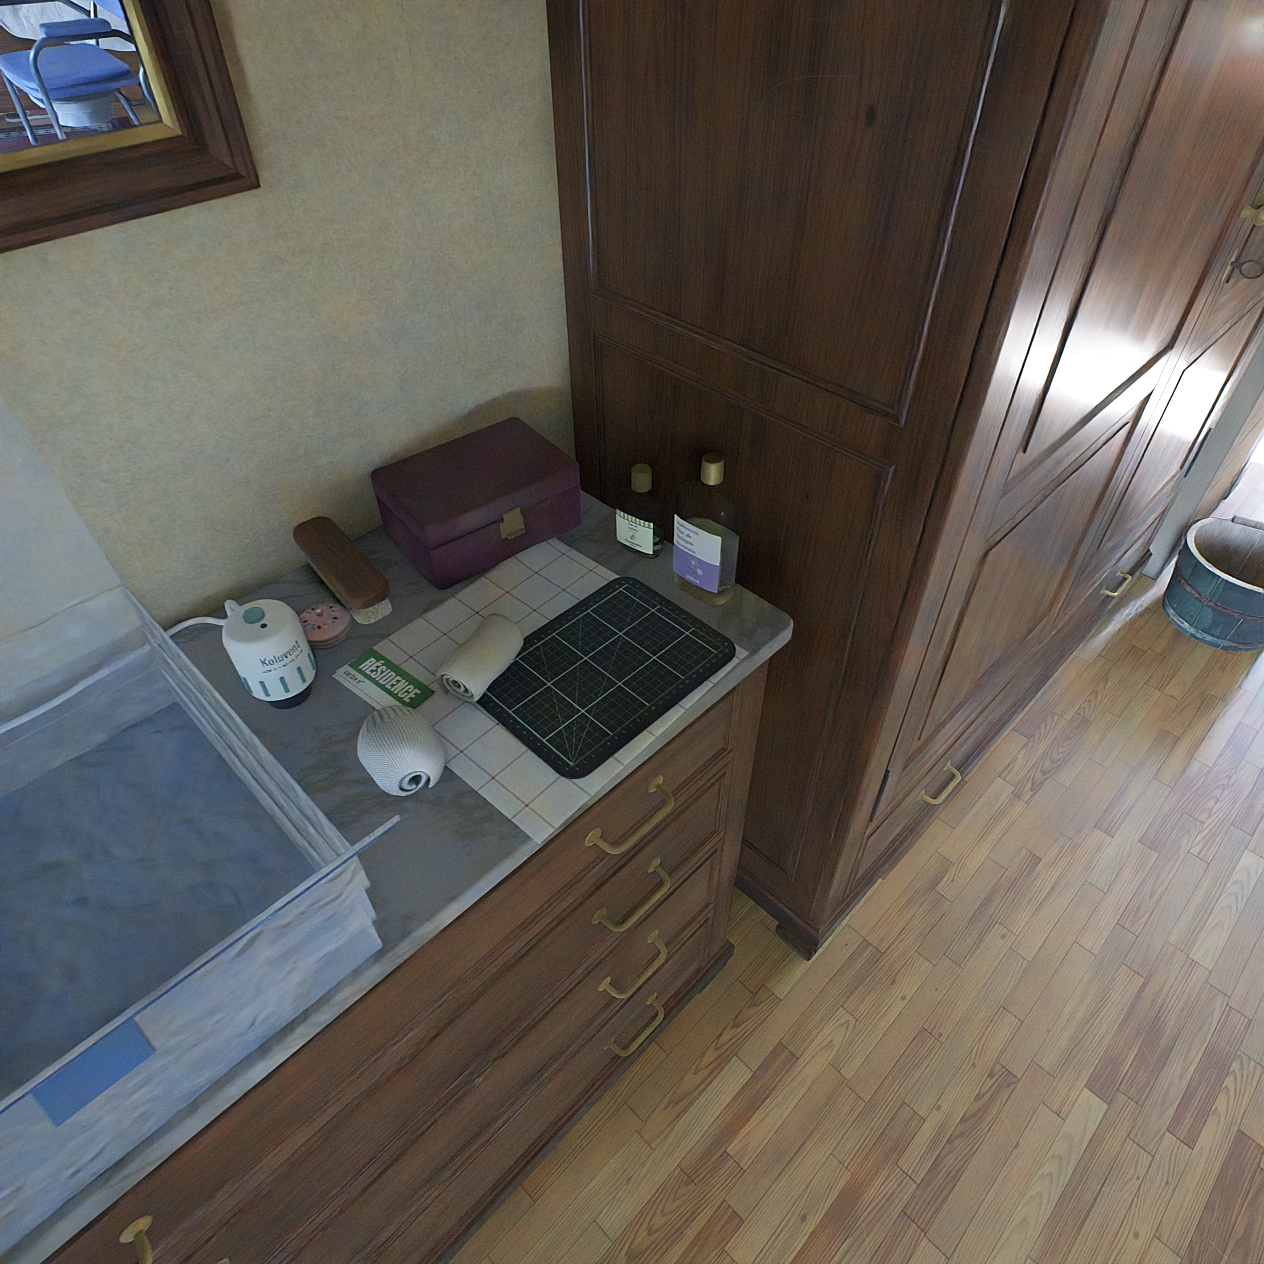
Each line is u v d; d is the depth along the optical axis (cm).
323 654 87.8
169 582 89.6
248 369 84.5
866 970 152.6
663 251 91.3
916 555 87.8
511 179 95.3
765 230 80.8
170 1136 56.3
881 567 91.9
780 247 80.6
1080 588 165.5
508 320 104.8
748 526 104.0
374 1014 71.1
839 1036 144.4
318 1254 87.0
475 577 96.5
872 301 76.5
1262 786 180.6
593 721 80.9
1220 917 159.5
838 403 84.9
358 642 89.1
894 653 97.1
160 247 73.6
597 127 89.1
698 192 84.1
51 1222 52.8
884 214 71.6
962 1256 122.6
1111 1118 135.3
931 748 136.2
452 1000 80.3
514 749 78.9
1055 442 100.1
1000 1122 135.0
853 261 75.9
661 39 78.4
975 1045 143.3
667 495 112.4
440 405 103.8
